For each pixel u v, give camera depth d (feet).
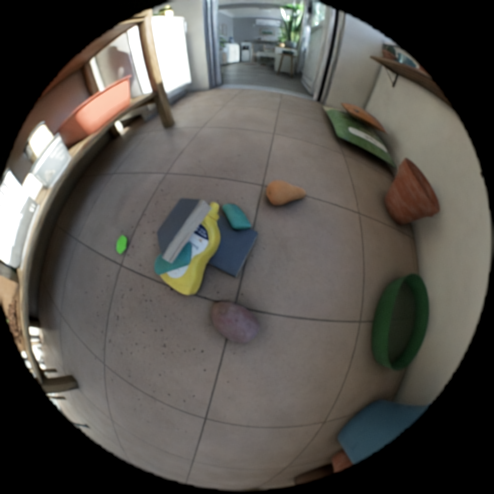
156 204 1.324
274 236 1.205
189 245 0.850
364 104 1.995
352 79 1.516
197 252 0.904
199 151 1.616
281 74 5.048
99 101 0.633
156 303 0.994
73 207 1.388
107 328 0.862
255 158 1.555
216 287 1.056
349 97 2.053
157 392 0.689
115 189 1.439
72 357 0.593
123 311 0.944
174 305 0.997
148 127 2.055
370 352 0.796
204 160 1.545
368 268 1.096
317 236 1.209
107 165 1.678
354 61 0.974
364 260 1.125
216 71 2.527
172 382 0.751
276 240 1.192
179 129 1.889
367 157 1.771
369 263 1.113
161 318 0.953
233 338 0.784
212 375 0.804
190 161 1.546
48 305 0.766
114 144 1.959
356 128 1.577
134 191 1.404
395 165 1.520
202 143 1.685
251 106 2.233
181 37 0.947
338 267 1.107
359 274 1.079
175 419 0.574
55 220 1.274
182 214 0.864
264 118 1.996
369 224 1.269
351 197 1.391
